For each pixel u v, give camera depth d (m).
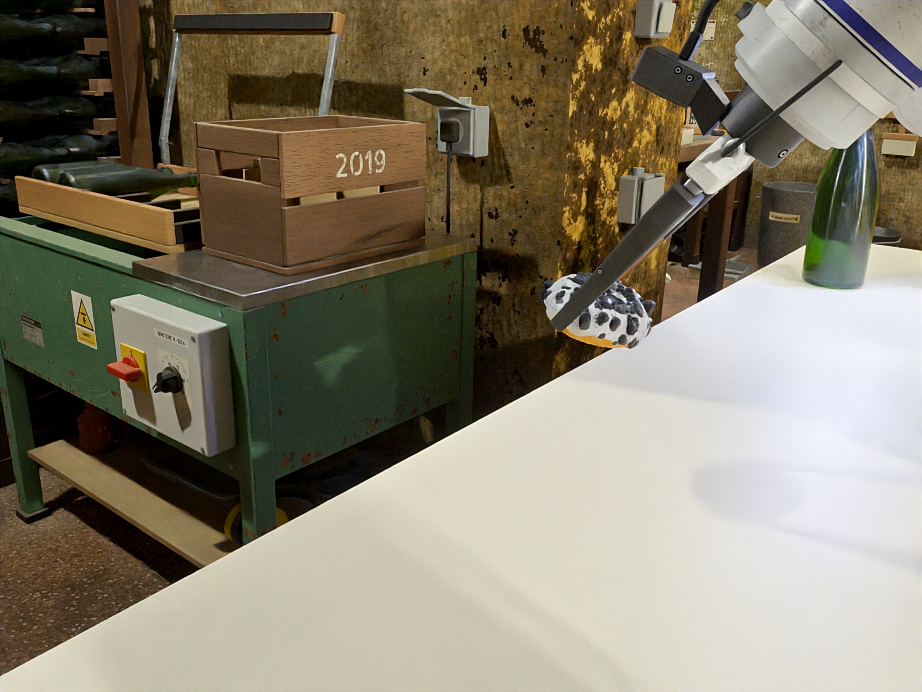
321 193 1.296
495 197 1.656
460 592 0.513
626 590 0.519
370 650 0.462
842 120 0.481
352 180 1.340
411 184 1.486
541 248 1.618
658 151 1.803
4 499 2.016
